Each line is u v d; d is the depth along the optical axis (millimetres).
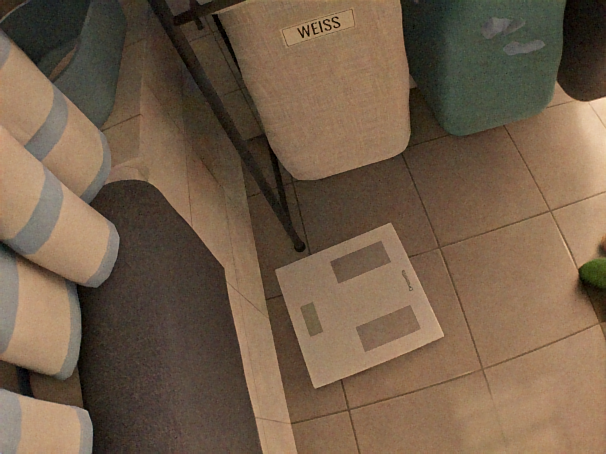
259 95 737
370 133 852
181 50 556
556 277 950
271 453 755
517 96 841
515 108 875
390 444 882
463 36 695
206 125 1026
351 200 1160
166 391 447
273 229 1173
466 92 810
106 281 493
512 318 937
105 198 545
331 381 947
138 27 756
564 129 1110
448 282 1009
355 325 991
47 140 427
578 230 983
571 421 804
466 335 947
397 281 1013
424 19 740
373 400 932
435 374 926
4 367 400
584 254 955
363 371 965
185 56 566
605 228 966
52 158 441
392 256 1042
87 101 589
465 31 686
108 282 492
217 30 975
